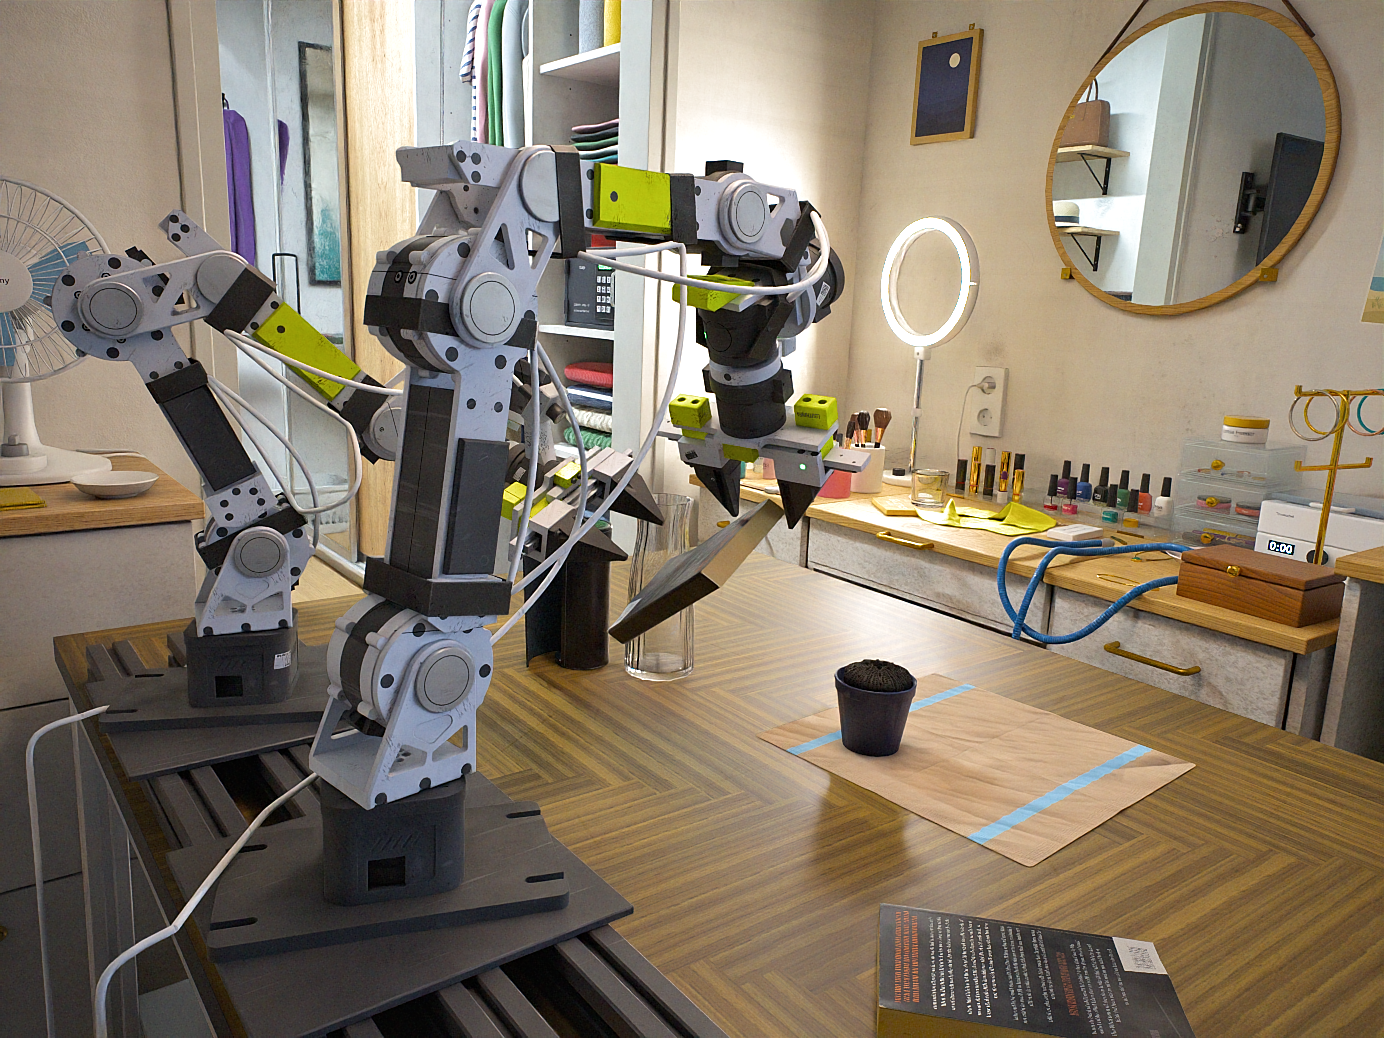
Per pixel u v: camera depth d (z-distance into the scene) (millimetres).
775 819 884
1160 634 1508
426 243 623
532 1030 567
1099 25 2050
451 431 632
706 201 746
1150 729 1108
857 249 2602
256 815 859
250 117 4669
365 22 3497
